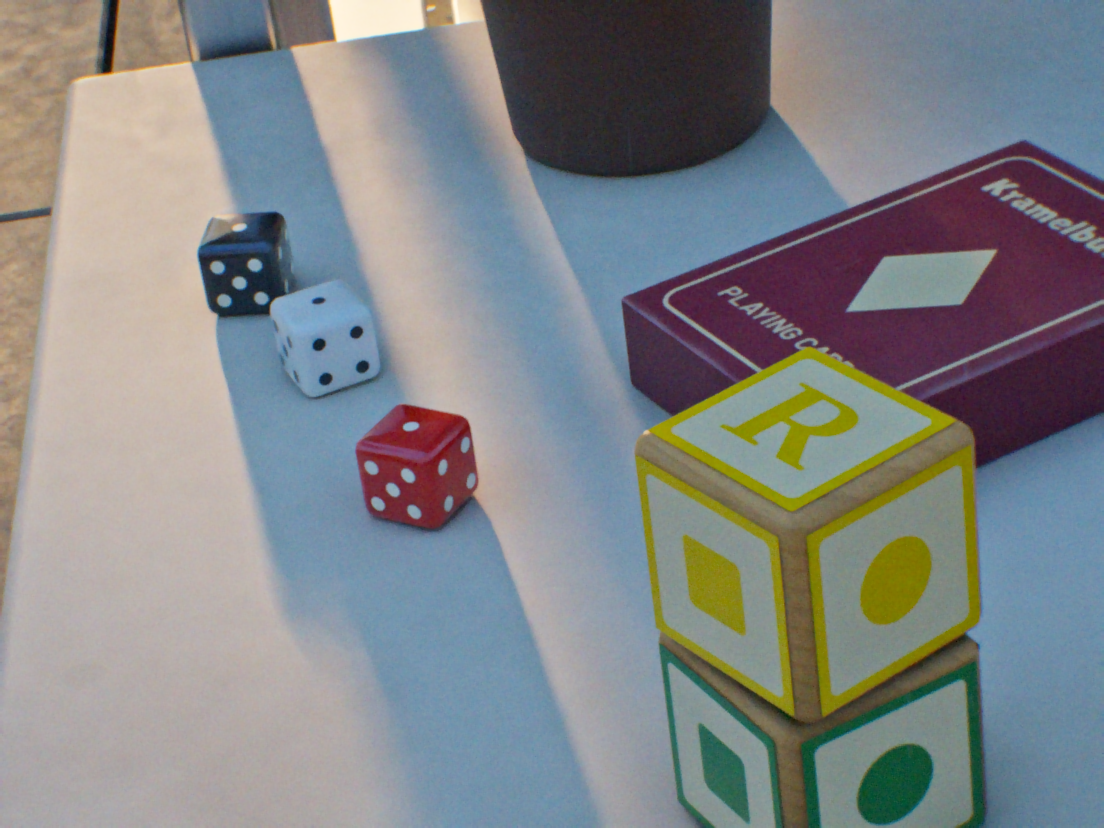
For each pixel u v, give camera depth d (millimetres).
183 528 512
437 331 561
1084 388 502
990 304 506
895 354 496
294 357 541
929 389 485
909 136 607
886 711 395
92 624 490
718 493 380
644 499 395
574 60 591
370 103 653
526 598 481
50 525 518
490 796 438
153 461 532
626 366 541
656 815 429
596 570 485
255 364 558
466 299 570
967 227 531
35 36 2257
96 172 640
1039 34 641
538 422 528
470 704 458
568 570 486
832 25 658
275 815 440
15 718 470
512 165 618
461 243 590
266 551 502
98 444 540
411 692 463
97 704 470
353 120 646
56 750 461
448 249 589
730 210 588
